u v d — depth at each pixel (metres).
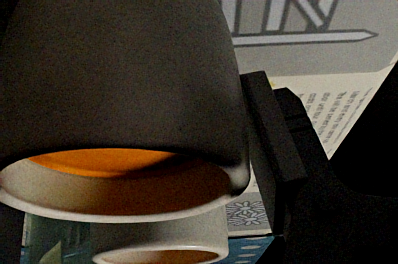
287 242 0.078
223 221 0.186
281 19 0.137
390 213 0.085
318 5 0.132
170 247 0.164
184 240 0.166
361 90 0.182
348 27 0.142
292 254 0.077
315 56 0.157
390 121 1.934
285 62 0.160
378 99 1.735
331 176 0.093
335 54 0.157
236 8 0.132
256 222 0.395
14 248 0.105
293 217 0.082
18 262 0.106
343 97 0.187
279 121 0.100
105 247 0.170
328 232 0.079
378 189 2.938
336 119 0.206
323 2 0.131
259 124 0.100
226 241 0.185
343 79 0.173
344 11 0.135
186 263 0.212
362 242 0.082
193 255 0.212
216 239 0.176
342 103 0.192
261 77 0.110
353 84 0.177
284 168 0.091
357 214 0.081
